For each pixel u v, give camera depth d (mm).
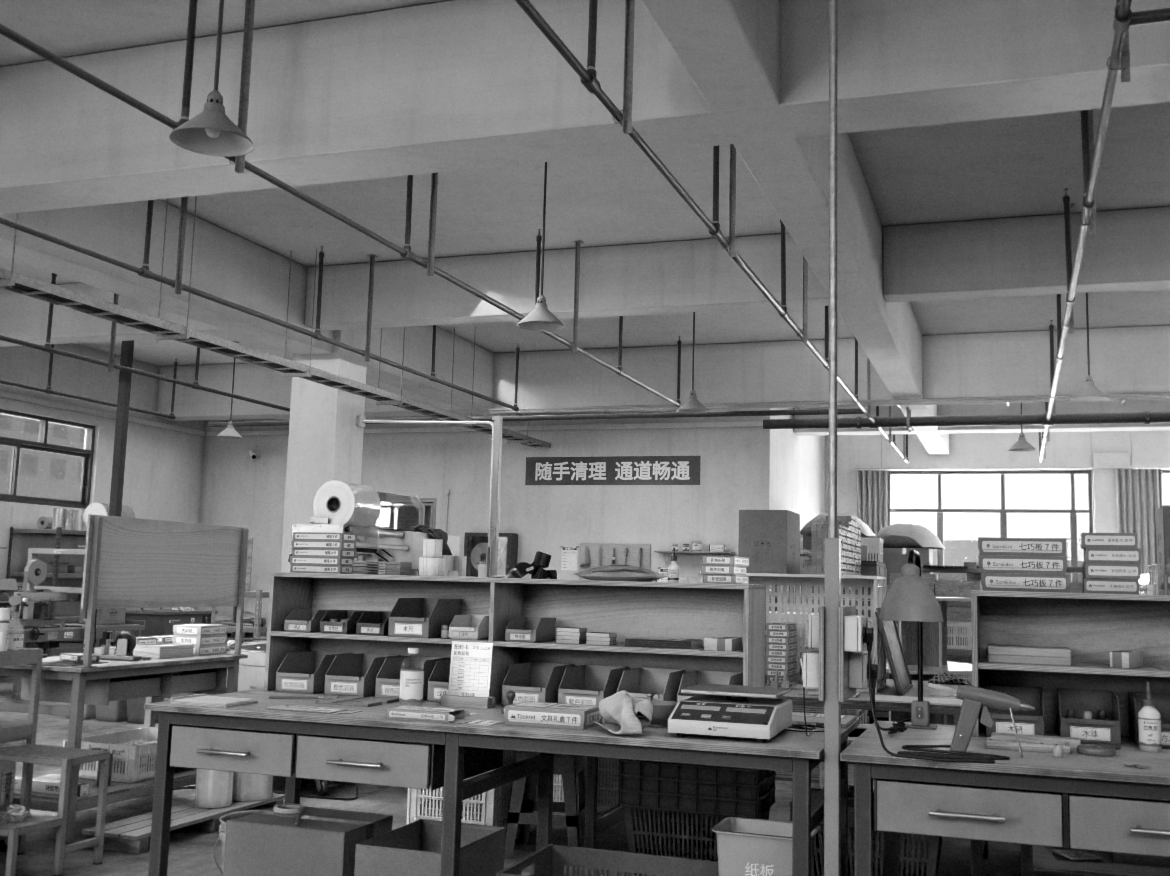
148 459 16058
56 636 11102
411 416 16133
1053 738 3150
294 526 6687
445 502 15806
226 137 4566
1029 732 3283
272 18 5982
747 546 10823
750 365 13603
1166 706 3393
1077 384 12437
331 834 3619
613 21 5433
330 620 4097
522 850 5285
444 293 10300
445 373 13397
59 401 14576
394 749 3342
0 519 13698
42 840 5234
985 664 3343
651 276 9698
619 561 14904
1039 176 7964
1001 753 2997
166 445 16404
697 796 5008
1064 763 2850
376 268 10553
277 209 9127
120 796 5419
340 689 3989
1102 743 3224
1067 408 14940
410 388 13124
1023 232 8789
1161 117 6928
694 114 5255
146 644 5950
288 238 9911
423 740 3321
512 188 8491
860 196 7828
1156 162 7650
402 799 6415
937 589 13731
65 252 8038
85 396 14986
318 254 10383
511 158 5852
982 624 3595
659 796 5072
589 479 15183
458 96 5649
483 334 13610
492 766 3690
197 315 9654
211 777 5648
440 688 3871
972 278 8867
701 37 4506
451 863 3249
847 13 5077
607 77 5407
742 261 7025
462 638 3906
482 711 3632
